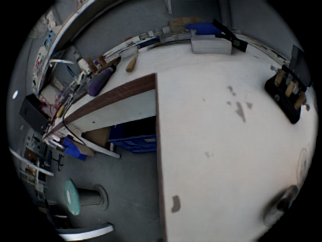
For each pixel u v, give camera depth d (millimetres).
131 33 610
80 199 367
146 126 847
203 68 116
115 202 621
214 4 284
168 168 58
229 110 68
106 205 577
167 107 91
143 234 336
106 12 339
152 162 841
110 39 610
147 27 580
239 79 84
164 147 68
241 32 346
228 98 75
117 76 201
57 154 1508
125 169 859
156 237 303
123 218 483
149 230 375
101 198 623
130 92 171
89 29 425
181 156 61
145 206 571
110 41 629
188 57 151
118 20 459
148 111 243
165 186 51
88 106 188
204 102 81
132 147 757
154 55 214
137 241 253
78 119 249
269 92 54
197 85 97
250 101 64
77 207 245
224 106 72
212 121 68
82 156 1043
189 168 54
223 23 440
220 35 177
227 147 53
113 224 411
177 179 52
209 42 126
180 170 55
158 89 112
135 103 215
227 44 113
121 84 159
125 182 765
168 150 66
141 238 292
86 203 403
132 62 186
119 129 794
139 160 887
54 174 1026
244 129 54
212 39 128
